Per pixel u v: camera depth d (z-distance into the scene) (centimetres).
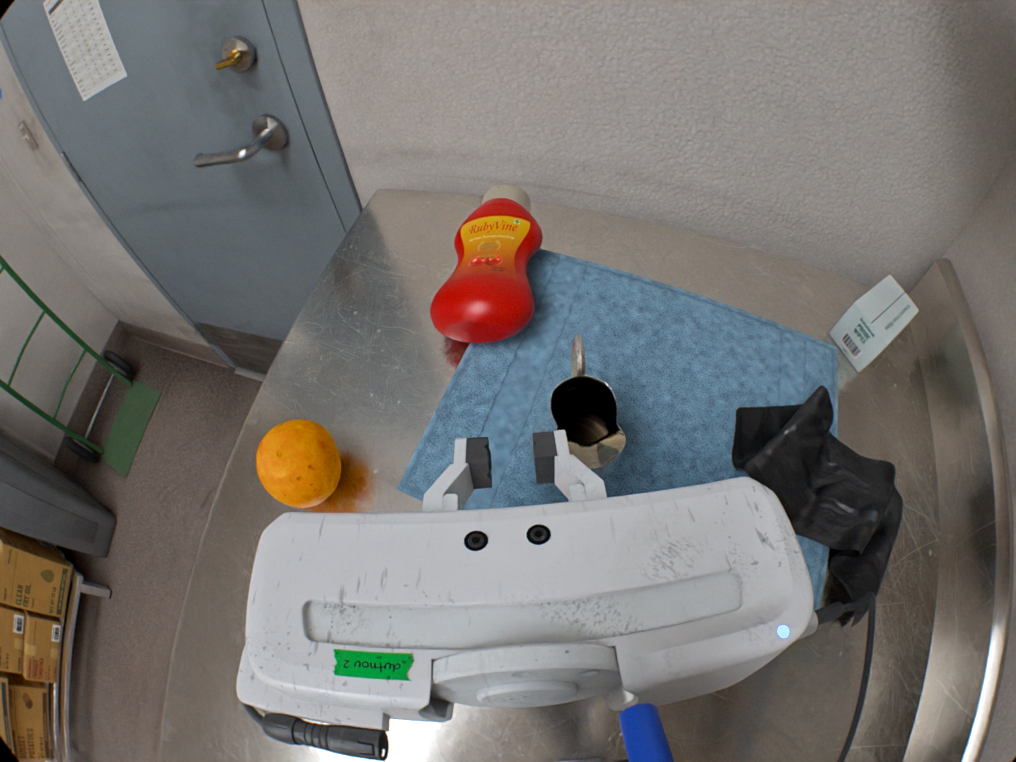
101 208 71.9
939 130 24.3
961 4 10.8
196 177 59.7
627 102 38.9
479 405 37.1
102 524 108.5
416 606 12.4
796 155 36.8
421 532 14.5
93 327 134.9
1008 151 19.3
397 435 36.5
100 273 109.1
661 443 34.9
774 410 34.5
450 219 48.9
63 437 120.9
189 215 70.1
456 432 36.0
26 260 87.1
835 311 41.4
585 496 16.3
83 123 45.2
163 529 117.5
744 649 9.3
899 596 26.0
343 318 42.6
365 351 40.6
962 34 13.5
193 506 122.3
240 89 42.8
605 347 39.4
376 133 49.3
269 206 64.6
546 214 48.7
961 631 19.0
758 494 14.4
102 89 38.6
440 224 48.5
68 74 32.9
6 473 62.1
